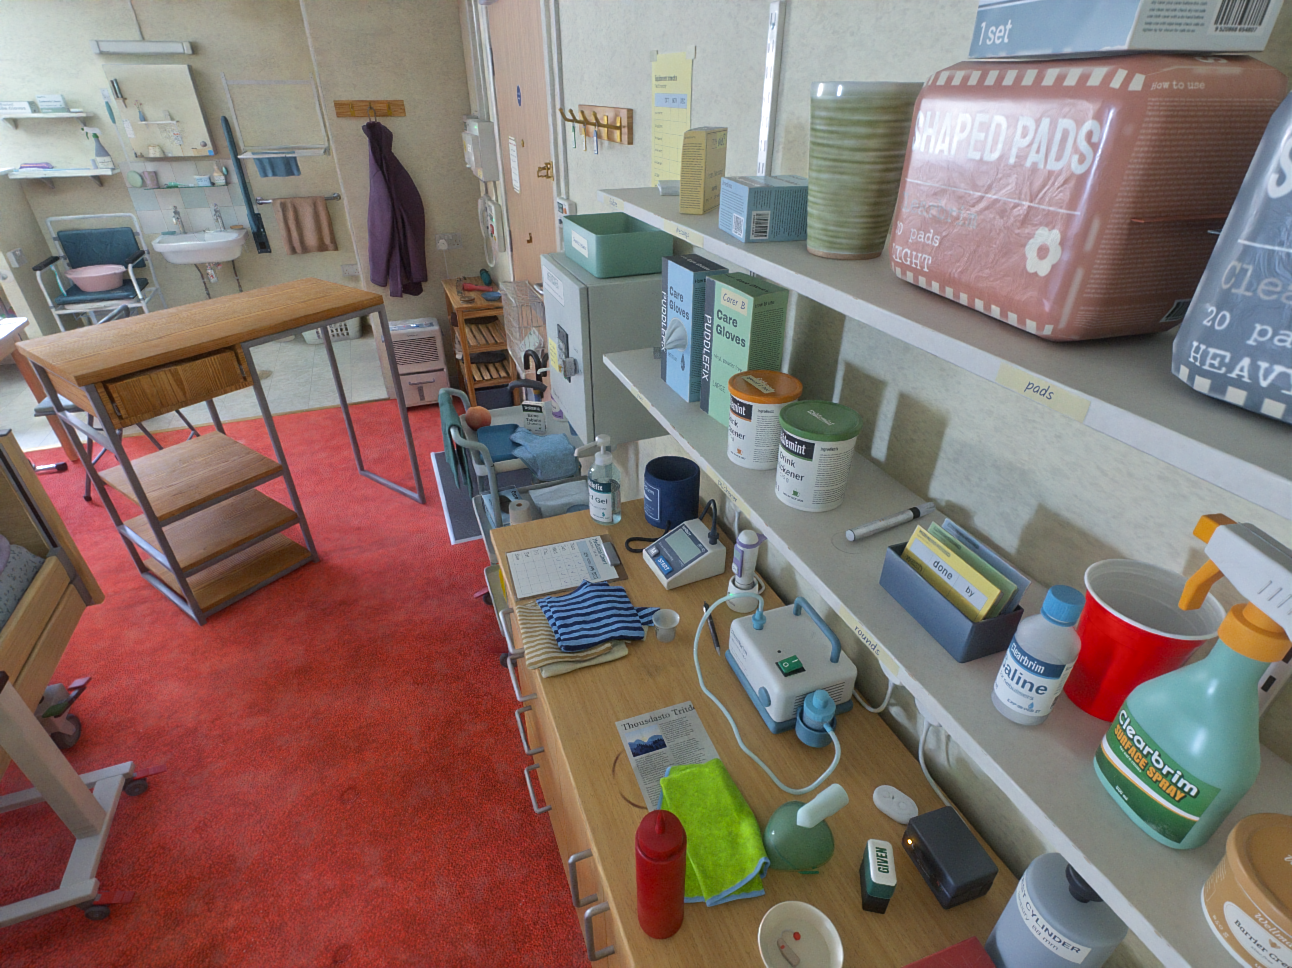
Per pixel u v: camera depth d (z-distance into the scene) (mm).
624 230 1544
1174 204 403
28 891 1612
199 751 1955
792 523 802
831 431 769
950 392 790
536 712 1414
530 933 1538
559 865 1673
